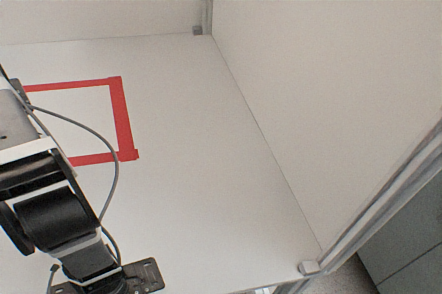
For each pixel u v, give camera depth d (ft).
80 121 3.341
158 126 3.355
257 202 2.874
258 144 3.280
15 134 1.294
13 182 1.201
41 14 3.843
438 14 1.288
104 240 2.590
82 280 1.970
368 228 1.921
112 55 4.027
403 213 3.852
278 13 2.522
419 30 1.383
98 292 2.153
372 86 1.716
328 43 2.000
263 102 3.170
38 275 2.402
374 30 1.623
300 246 2.647
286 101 2.698
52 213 1.272
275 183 3.005
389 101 1.625
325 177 2.355
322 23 2.016
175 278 2.441
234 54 3.690
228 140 3.291
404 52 1.479
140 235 2.632
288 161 2.900
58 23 3.967
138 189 2.890
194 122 3.416
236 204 2.851
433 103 1.391
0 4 3.667
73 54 3.998
